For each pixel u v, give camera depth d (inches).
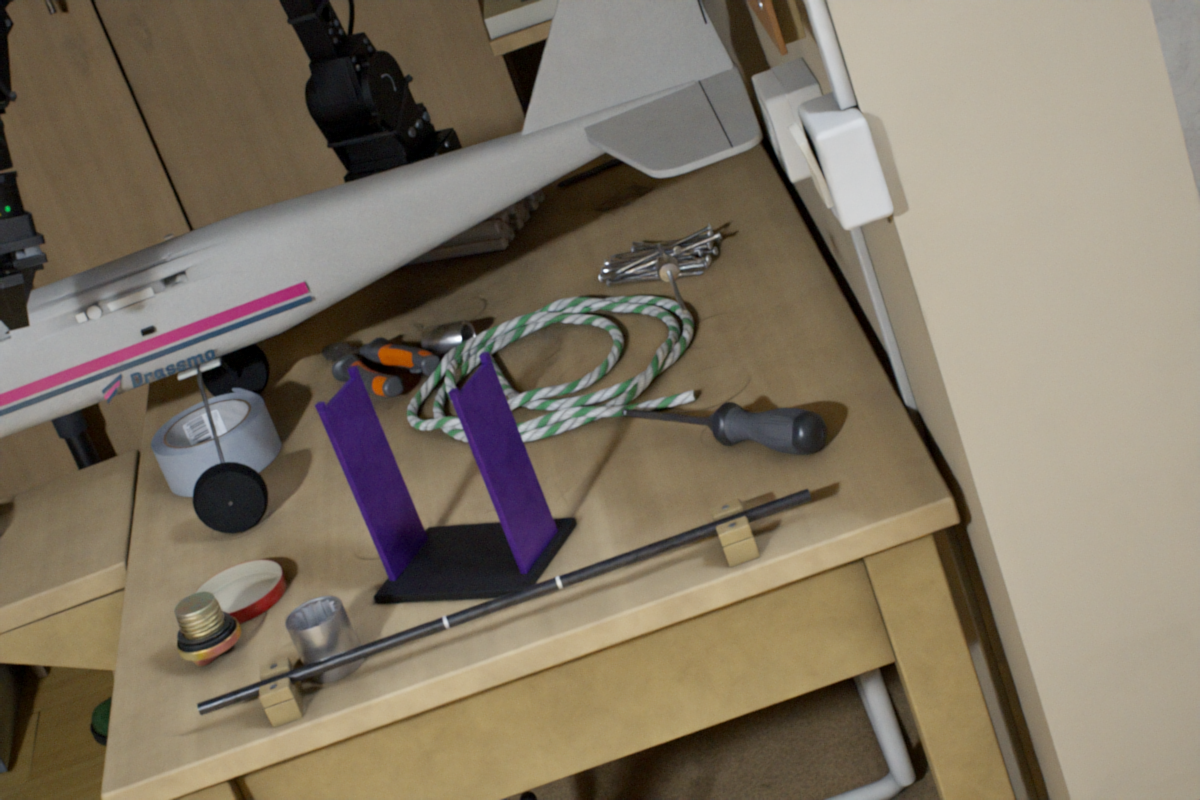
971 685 78.19
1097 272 68.66
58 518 93.95
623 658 77.43
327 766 77.85
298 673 75.51
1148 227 68.29
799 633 77.74
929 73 65.86
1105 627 73.24
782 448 79.28
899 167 66.82
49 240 142.32
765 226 96.01
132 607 85.35
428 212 88.46
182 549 88.02
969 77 66.02
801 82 75.06
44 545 92.26
